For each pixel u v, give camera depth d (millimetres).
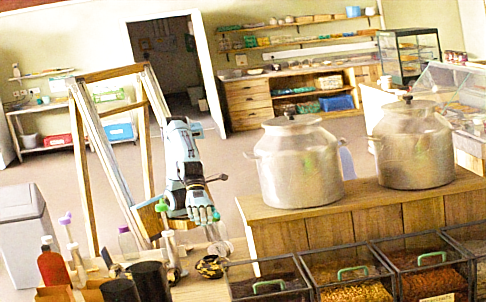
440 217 1997
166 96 14085
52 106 8639
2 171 8439
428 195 1959
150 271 1887
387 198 1948
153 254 2511
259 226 1937
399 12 9366
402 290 1725
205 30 9145
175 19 13633
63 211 6126
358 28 9373
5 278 4498
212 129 9513
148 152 3217
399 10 9357
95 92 8833
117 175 2763
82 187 2912
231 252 2387
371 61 8911
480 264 1829
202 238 4920
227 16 9120
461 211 2001
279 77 9446
